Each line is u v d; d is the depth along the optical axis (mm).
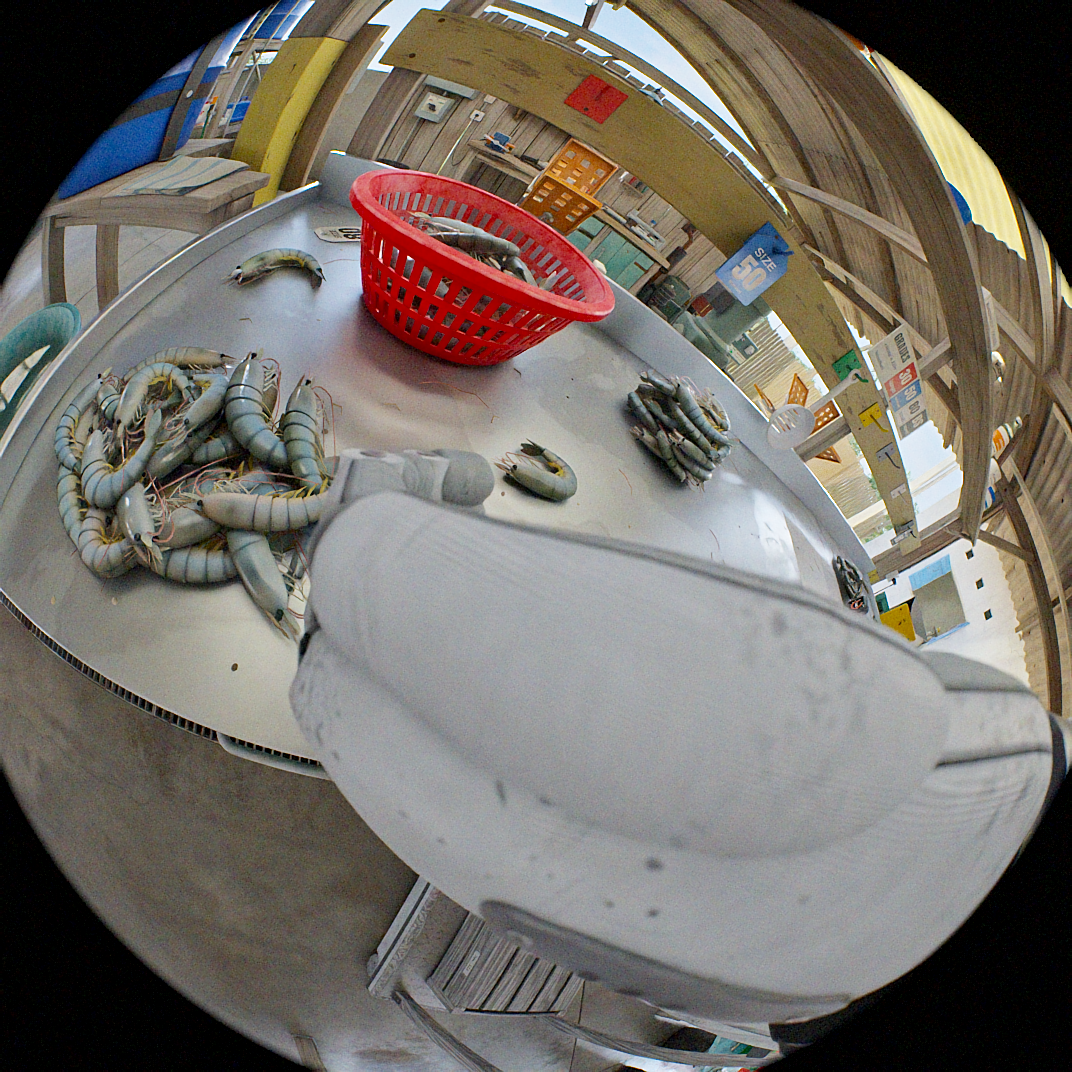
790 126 989
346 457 67
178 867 304
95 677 406
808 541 819
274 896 432
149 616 119
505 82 227
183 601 136
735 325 1005
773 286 456
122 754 372
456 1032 311
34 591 61
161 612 125
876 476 809
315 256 297
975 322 242
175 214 177
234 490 156
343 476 54
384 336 301
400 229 187
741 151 1590
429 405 294
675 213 2231
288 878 490
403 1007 261
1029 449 522
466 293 305
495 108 1521
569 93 242
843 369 554
